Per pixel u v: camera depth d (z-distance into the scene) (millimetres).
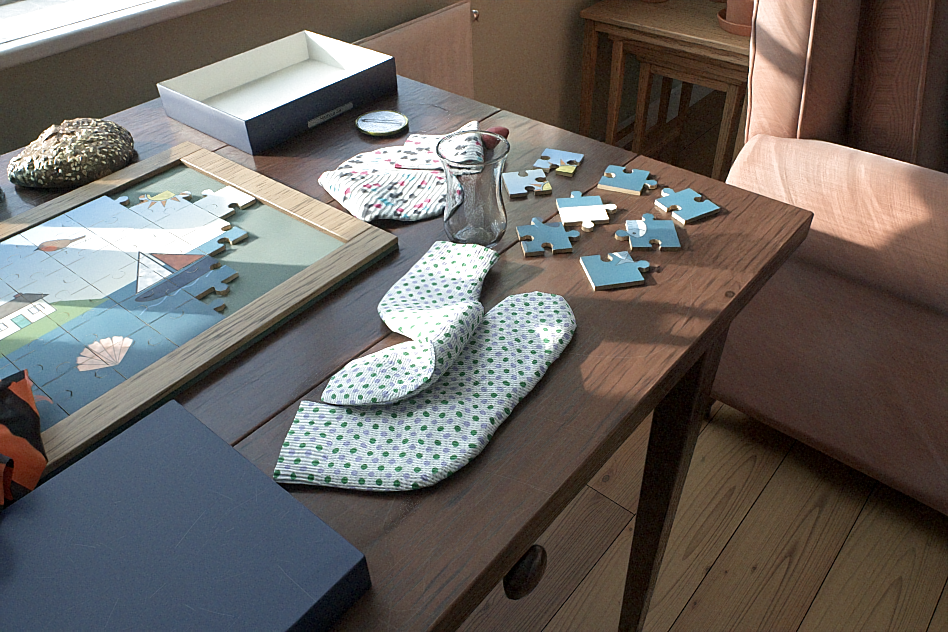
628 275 558
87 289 557
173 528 368
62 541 364
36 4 989
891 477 1119
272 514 372
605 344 505
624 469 1308
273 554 355
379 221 636
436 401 451
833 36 918
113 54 976
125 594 341
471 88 1467
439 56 1361
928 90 947
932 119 981
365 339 517
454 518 400
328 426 443
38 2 996
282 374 492
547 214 636
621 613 1036
